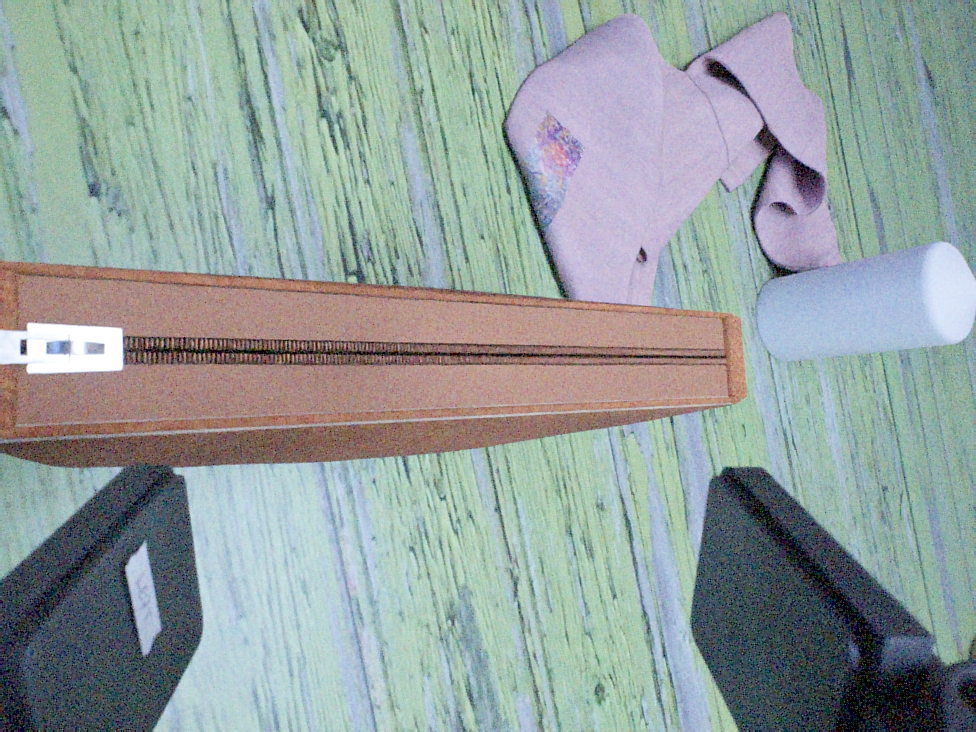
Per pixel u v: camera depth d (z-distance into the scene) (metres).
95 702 0.071
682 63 0.498
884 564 0.591
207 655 0.278
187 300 0.146
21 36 0.263
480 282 0.375
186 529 0.095
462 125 0.379
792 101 0.522
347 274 0.330
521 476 0.378
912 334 0.435
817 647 0.069
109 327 0.137
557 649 0.380
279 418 0.154
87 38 0.276
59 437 0.131
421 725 0.329
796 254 0.551
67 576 0.069
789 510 0.084
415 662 0.331
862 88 0.656
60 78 0.269
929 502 0.650
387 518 0.330
